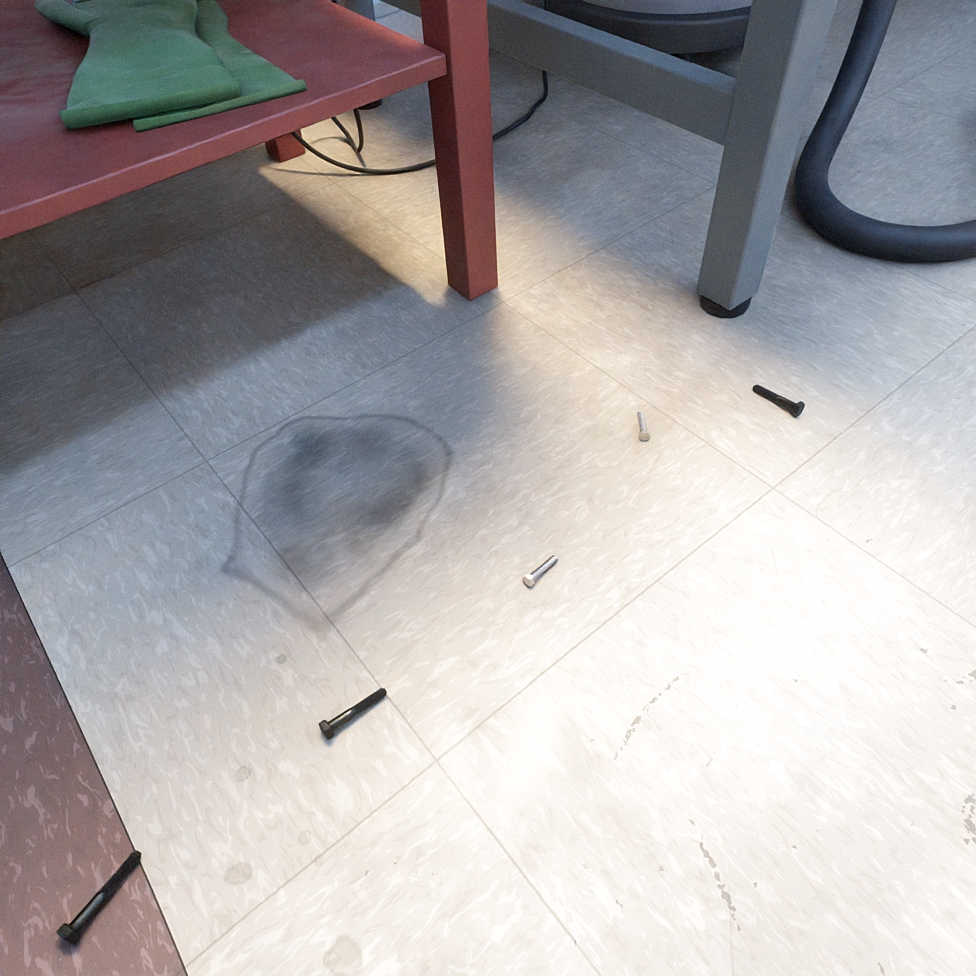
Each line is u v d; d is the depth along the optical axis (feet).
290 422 2.022
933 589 1.597
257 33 1.959
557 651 1.541
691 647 1.534
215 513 1.825
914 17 3.589
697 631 1.557
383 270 2.474
